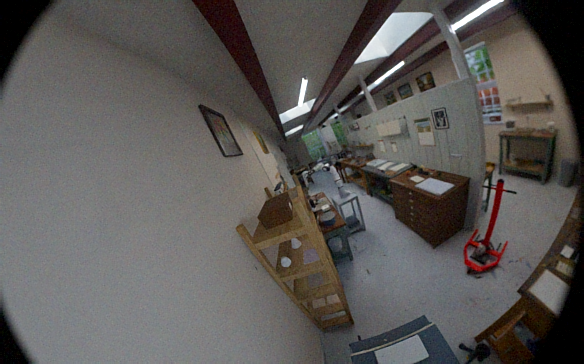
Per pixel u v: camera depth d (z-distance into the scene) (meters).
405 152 1.988
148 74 0.417
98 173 0.202
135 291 0.200
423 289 0.960
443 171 1.277
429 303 0.802
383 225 2.205
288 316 0.785
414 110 1.363
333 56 1.238
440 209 1.059
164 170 0.437
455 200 1.002
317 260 0.853
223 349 0.304
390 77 2.596
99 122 0.208
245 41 0.556
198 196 0.577
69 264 0.093
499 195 0.479
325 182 6.115
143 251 0.268
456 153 0.992
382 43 1.314
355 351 0.506
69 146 0.128
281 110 2.739
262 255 0.806
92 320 0.086
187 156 0.593
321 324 1.162
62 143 0.110
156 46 0.378
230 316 0.419
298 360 0.577
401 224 1.963
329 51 1.113
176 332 0.227
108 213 0.210
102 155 0.218
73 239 0.116
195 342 0.250
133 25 0.202
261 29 0.611
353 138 3.881
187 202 0.501
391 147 2.336
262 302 0.638
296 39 0.816
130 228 0.257
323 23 0.671
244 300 0.535
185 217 0.463
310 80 1.776
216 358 0.262
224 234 0.641
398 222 2.042
